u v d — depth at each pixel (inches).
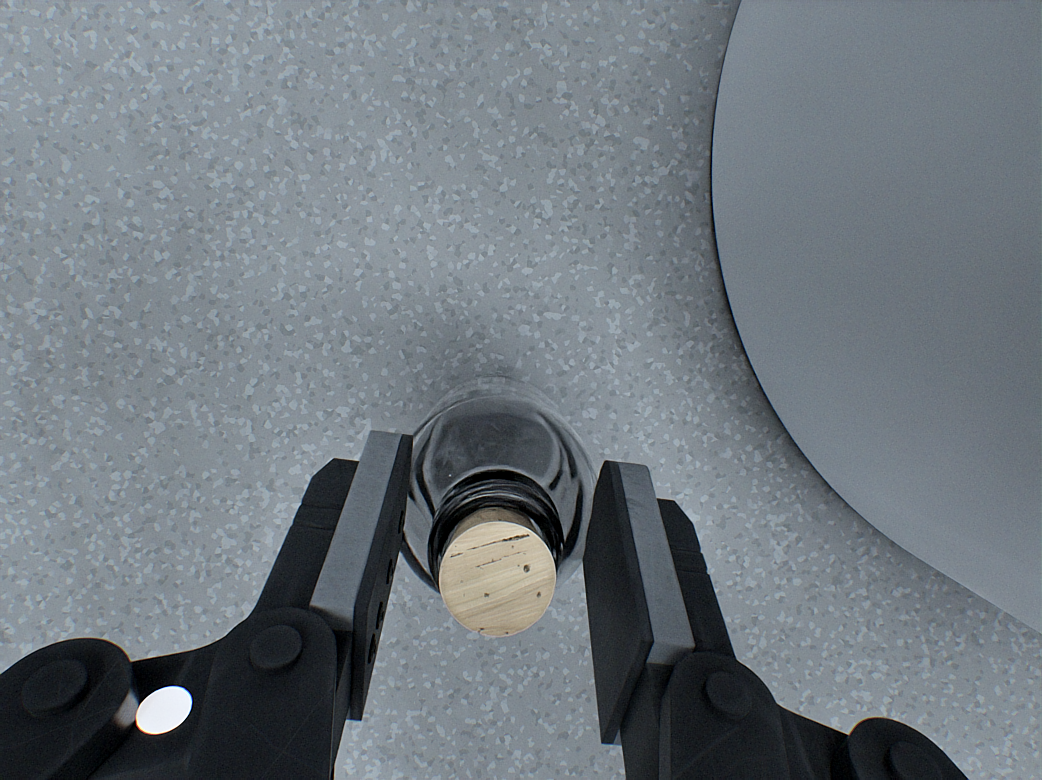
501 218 7.05
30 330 6.93
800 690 7.60
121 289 6.94
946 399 3.85
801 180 4.82
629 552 3.50
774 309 5.87
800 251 5.05
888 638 7.60
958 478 4.18
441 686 7.41
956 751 7.74
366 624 2.97
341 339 7.07
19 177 6.81
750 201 5.87
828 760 2.82
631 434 7.29
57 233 6.87
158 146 6.85
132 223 6.89
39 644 7.17
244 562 7.20
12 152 6.79
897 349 4.14
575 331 7.18
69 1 6.70
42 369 6.96
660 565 3.45
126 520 7.11
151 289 6.95
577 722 7.51
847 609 7.55
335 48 6.85
